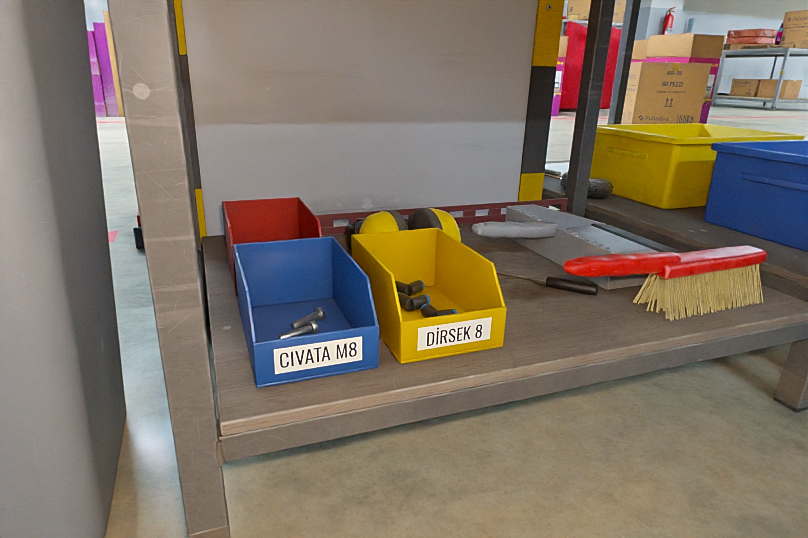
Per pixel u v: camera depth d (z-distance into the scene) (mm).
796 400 663
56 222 355
